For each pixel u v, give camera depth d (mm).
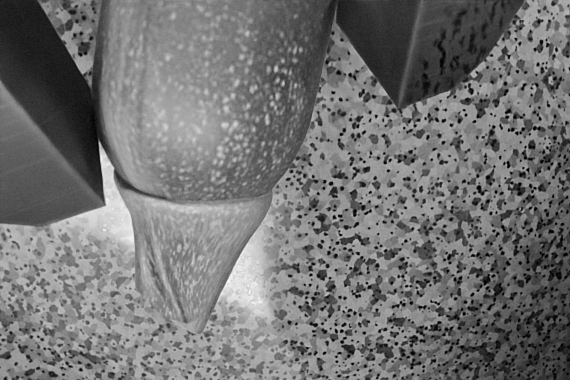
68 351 97
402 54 57
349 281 101
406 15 52
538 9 91
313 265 99
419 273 102
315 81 63
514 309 108
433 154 96
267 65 53
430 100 93
